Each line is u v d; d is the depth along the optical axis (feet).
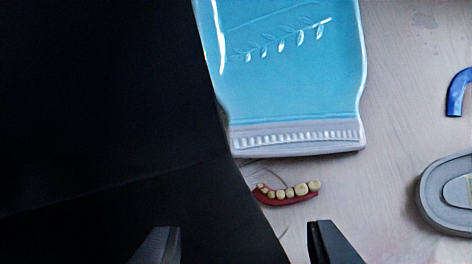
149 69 0.688
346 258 0.475
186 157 0.728
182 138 0.720
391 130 2.093
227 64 2.005
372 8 2.190
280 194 1.926
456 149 2.115
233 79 1.990
